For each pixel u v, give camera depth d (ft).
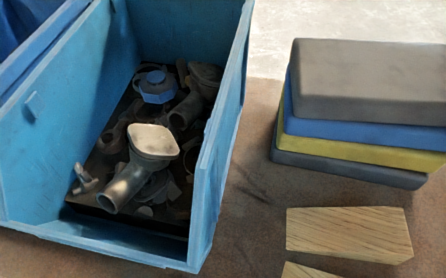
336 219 1.291
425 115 1.119
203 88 1.385
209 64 1.473
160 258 0.918
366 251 1.176
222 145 1.228
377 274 1.226
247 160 1.568
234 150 1.607
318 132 1.268
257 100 1.820
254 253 1.287
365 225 1.234
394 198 1.423
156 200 1.236
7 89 1.098
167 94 1.480
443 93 1.108
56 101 1.134
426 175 1.349
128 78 1.689
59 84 1.135
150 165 1.169
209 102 1.587
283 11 3.792
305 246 1.272
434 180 1.475
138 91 1.581
